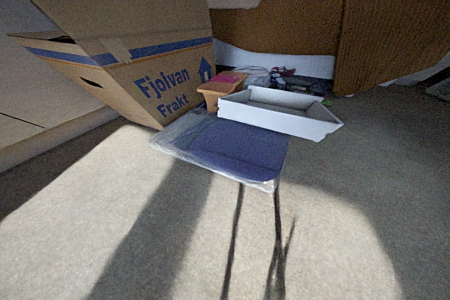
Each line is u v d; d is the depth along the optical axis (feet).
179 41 1.124
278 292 0.754
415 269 0.829
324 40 1.903
